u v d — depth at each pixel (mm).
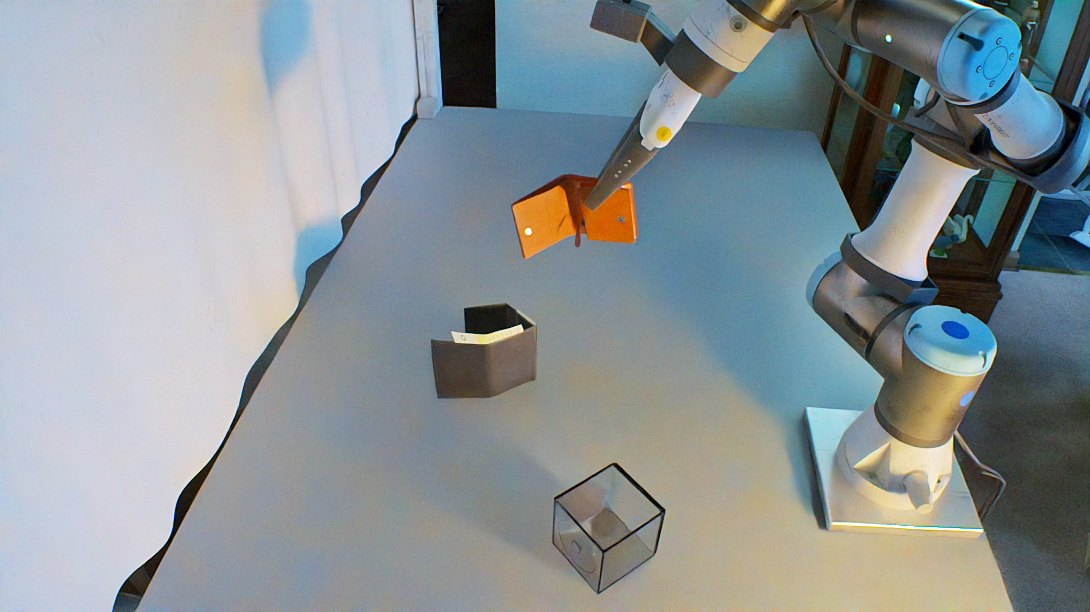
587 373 947
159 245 682
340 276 1105
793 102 2176
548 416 885
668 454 841
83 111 557
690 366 962
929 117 688
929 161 691
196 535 731
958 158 673
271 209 930
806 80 2129
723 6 531
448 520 761
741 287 1106
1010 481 1684
